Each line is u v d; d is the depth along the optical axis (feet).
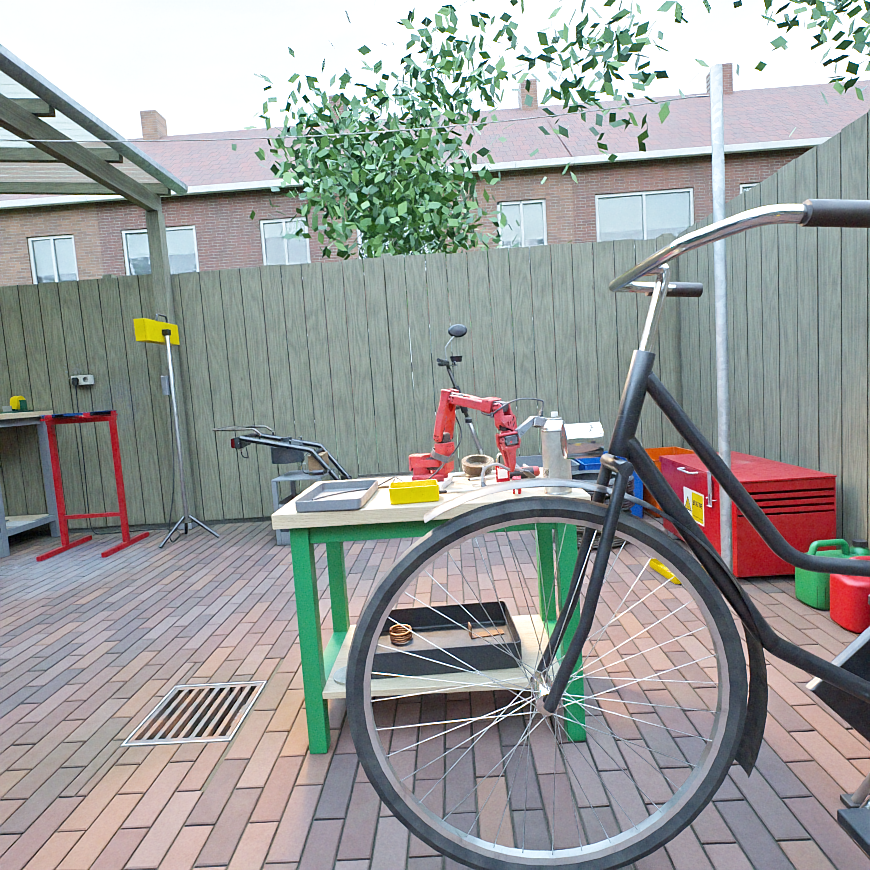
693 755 4.263
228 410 13.026
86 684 5.984
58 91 8.417
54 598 8.799
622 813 3.749
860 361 7.160
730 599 3.098
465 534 3.088
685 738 4.462
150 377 12.990
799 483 7.392
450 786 4.110
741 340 10.014
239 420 13.037
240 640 6.835
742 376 10.059
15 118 8.383
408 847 3.612
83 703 5.603
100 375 13.014
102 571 10.070
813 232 7.895
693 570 3.059
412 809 3.243
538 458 12.784
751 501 3.041
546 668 3.278
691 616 6.647
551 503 3.052
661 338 12.672
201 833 3.821
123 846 3.752
